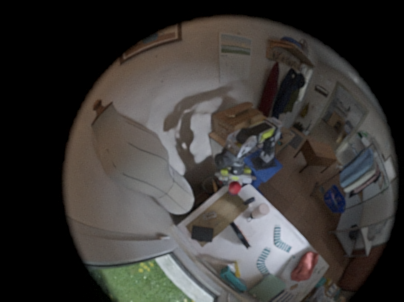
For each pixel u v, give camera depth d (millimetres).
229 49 247
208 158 1065
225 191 747
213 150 941
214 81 444
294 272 449
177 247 420
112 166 138
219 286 382
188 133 658
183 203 548
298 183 1750
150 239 302
